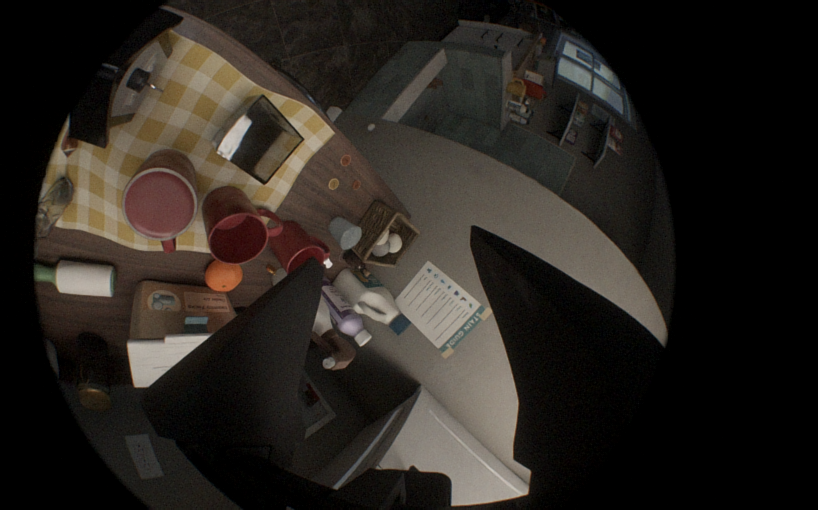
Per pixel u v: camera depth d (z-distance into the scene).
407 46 0.956
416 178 0.730
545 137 0.956
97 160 0.088
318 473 0.380
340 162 0.357
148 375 0.171
